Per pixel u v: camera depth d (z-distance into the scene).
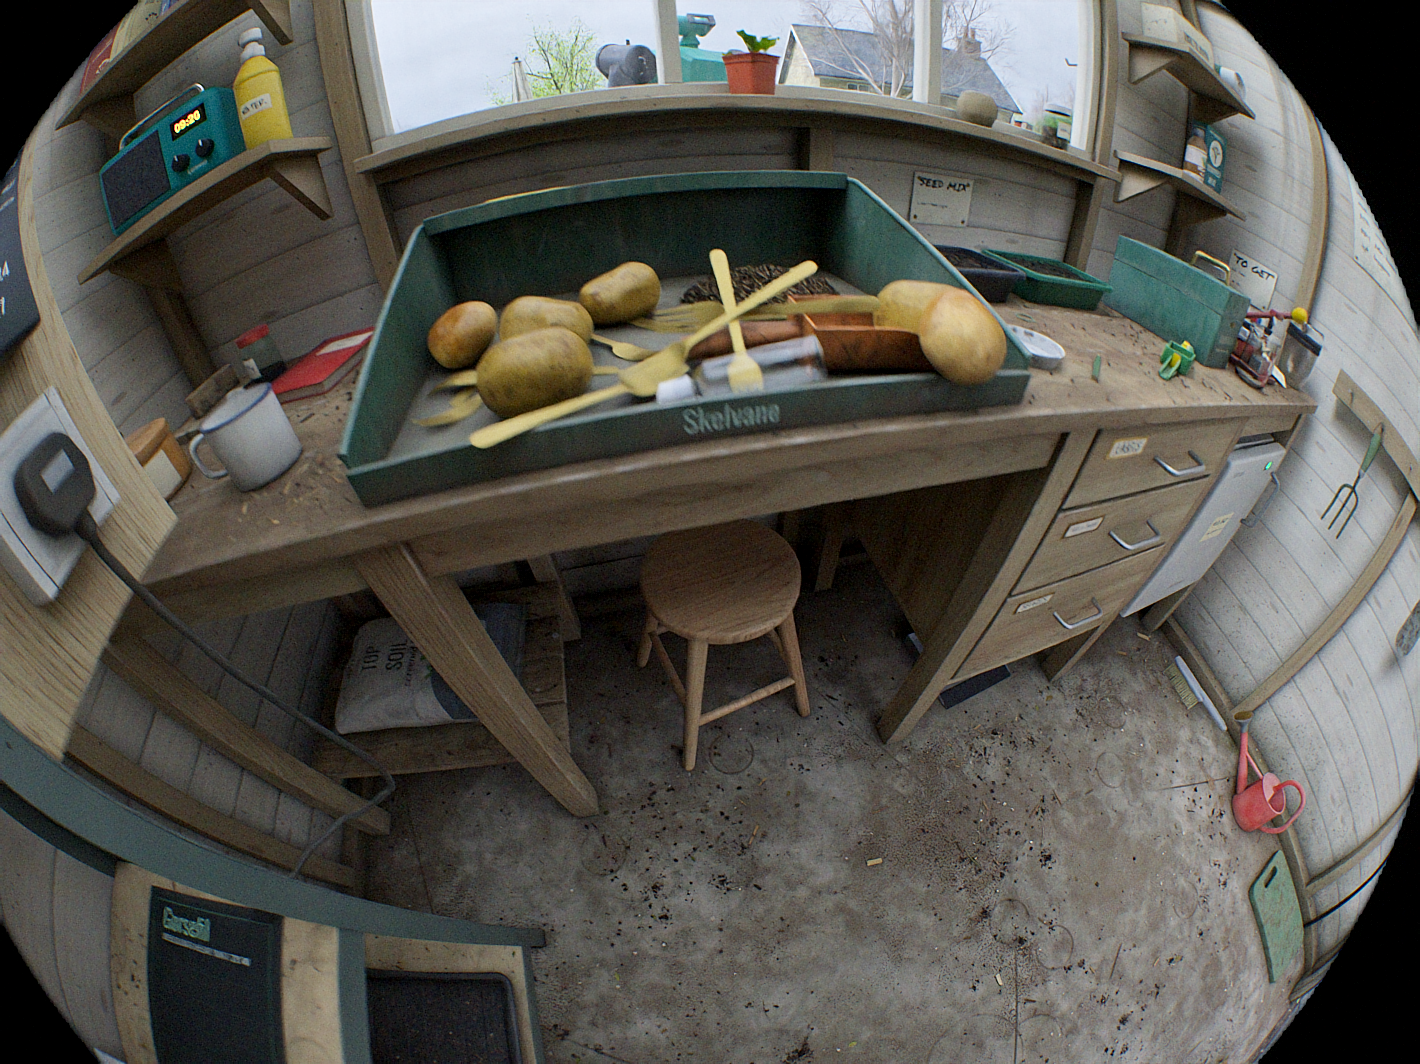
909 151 0.673
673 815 0.970
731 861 0.891
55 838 0.196
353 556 0.363
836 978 0.700
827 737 1.069
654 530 0.426
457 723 0.878
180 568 0.305
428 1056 0.509
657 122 0.573
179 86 0.282
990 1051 0.522
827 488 0.430
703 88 0.554
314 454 0.407
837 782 0.990
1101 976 0.556
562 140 0.595
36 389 0.114
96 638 0.163
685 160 0.656
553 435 0.326
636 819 0.968
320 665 0.995
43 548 0.116
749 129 0.631
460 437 0.380
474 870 0.886
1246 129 0.341
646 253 0.643
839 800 0.961
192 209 0.381
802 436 0.353
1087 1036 0.468
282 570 0.366
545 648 0.996
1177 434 0.458
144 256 0.405
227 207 0.493
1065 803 0.857
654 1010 0.684
